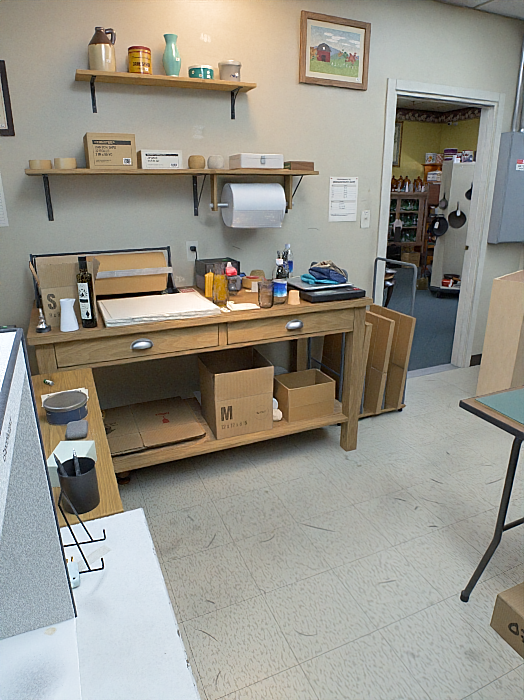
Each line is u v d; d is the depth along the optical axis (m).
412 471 2.472
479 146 3.433
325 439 2.803
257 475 2.451
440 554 1.897
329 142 2.842
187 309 2.053
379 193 3.091
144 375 2.806
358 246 3.147
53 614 0.729
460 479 2.396
